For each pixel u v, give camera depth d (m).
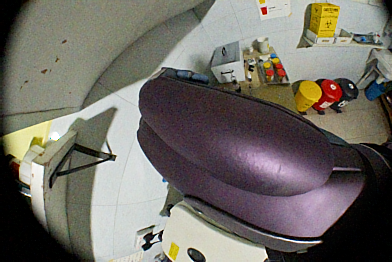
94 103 0.138
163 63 0.344
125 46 0.183
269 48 0.600
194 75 0.063
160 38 0.322
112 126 0.175
